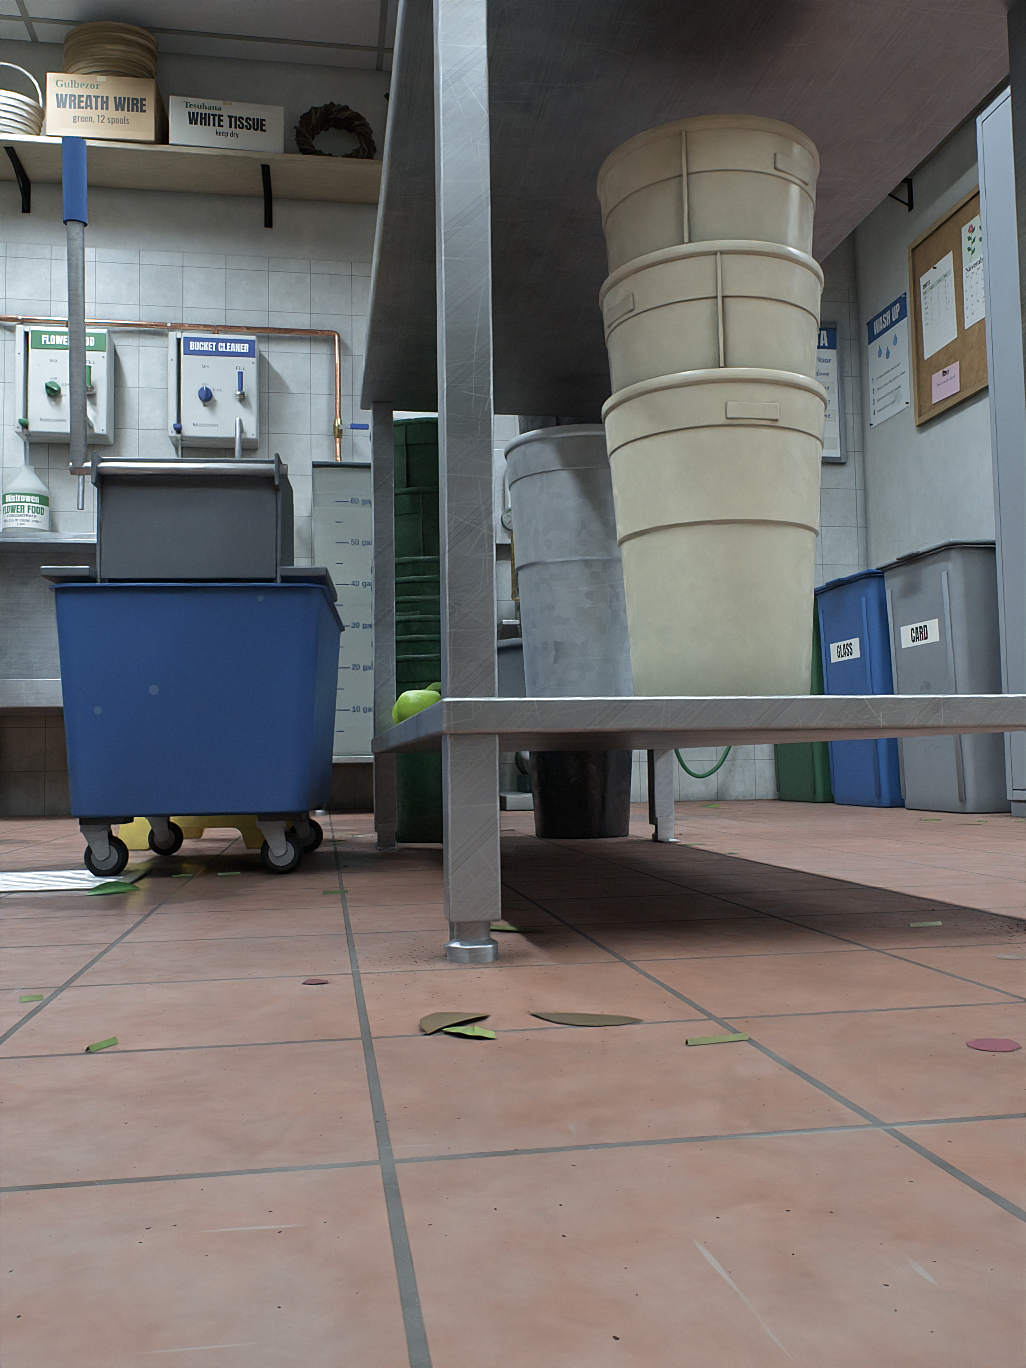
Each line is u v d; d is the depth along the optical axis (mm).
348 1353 291
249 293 4149
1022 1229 361
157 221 4119
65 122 3813
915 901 1187
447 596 876
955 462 3850
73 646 1543
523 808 3632
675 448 1043
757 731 936
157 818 1970
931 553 3086
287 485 1689
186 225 4135
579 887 1372
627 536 1095
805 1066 556
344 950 930
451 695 871
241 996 749
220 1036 638
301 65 4246
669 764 2158
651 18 1038
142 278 4090
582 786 2245
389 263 1535
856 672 3553
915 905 1155
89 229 4077
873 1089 516
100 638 1546
